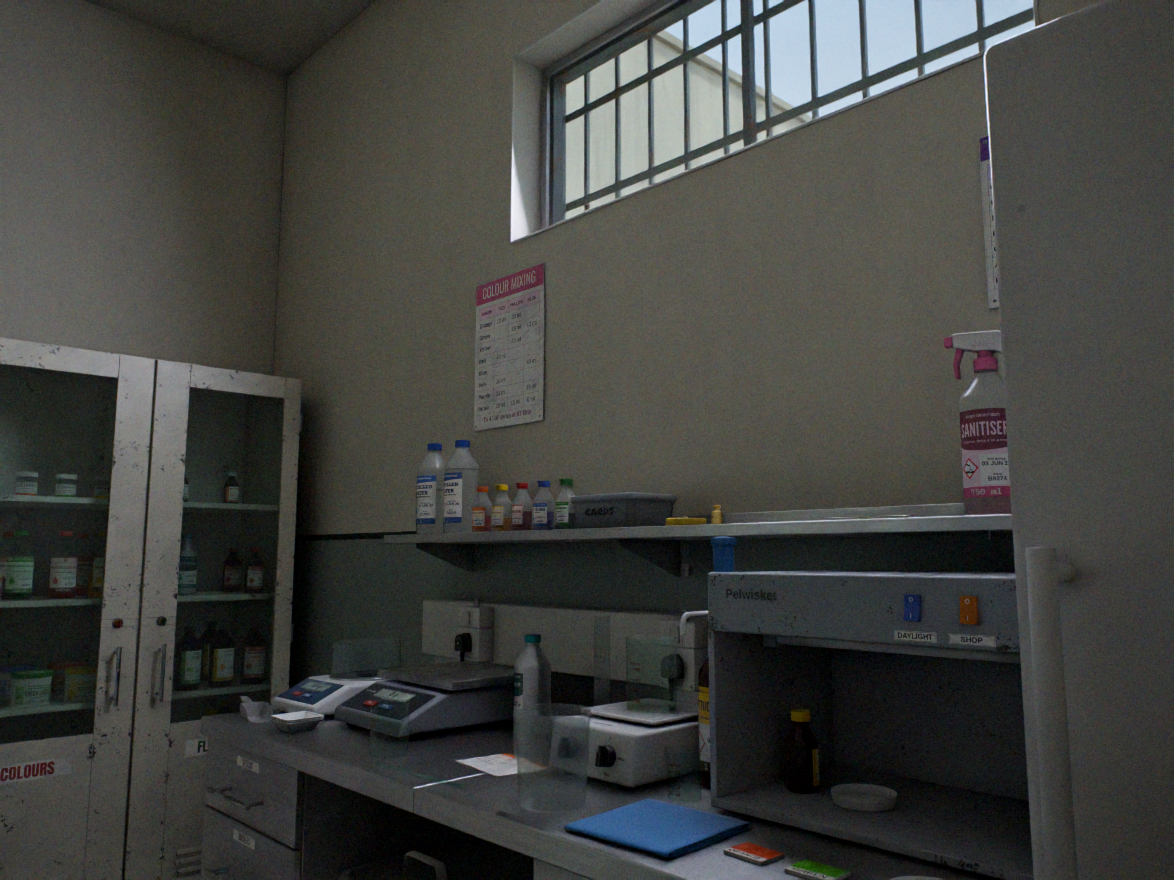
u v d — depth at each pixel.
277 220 3.626
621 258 2.167
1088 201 0.761
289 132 3.648
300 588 3.221
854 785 1.311
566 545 2.218
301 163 3.538
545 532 1.918
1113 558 0.723
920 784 1.372
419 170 2.884
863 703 1.473
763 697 1.387
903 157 1.648
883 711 1.447
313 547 3.177
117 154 3.230
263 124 3.624
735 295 1.904
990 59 0.835
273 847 1.790
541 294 2.365
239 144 3.547
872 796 1.299
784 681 1.428
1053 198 0.782
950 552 1.519
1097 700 0.722
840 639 1.172
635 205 2.148
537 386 2.343
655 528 1.691
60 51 3.133
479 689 1.912
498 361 2.475
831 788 1.285
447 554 2.394
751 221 1.890
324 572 3.102
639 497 1.802
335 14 3.290
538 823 1.242
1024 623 0.769
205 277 3.405
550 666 1.884
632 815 1.246
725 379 1.903
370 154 3.132
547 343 2.341
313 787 1.764
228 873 1.929
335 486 3.101
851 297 1.701
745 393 1.861
